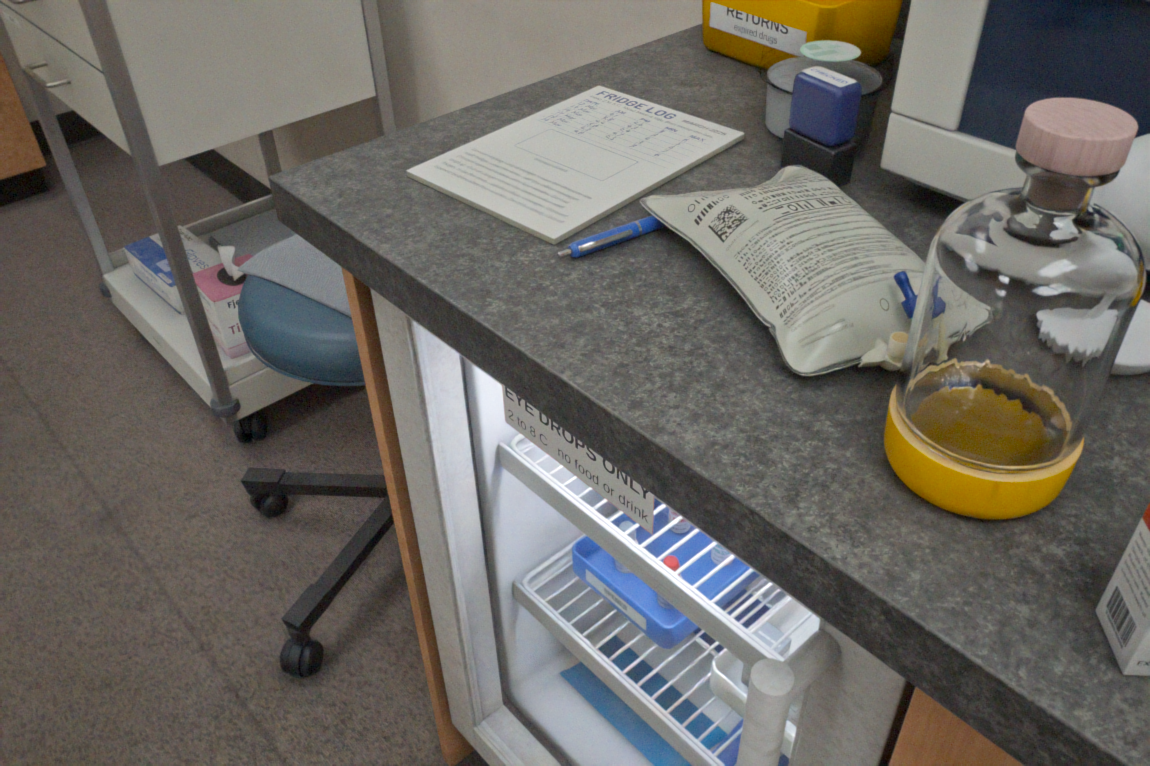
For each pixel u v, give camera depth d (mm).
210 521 1602
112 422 1811
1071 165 332
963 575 393
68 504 1642
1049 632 370
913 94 592
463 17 1426
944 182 602
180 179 2614
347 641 1405
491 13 1370
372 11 1477
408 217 644
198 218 2437
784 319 510
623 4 1165
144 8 1257
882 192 656
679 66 850
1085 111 342
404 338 764
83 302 2141
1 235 2392
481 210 648
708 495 448
